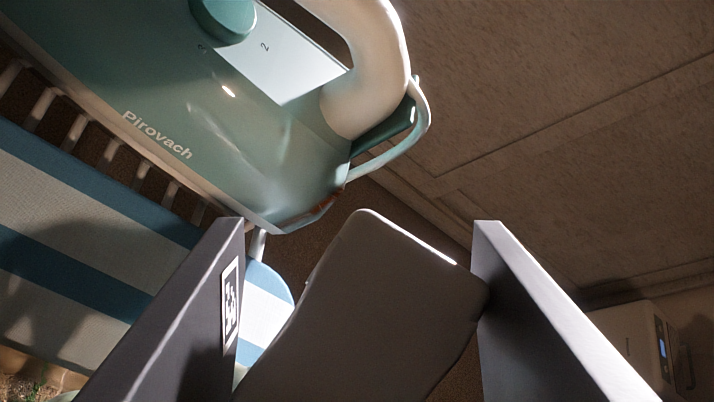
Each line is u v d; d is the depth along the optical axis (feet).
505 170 5.805
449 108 5.128
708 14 4.061
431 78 4.887
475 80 4.835
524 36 4.426
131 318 0.960
